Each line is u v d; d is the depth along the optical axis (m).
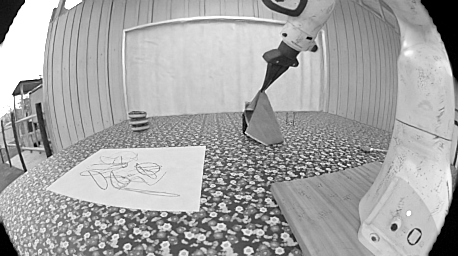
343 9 0.991
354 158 0.346
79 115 1.140
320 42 1.073
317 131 0.625
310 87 1.176
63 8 0.771
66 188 0.229
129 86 1.095
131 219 0.192
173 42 1.019
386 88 1.272
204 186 0.289
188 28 0.992
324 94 1.174
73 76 1.027
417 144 0.072
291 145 0.479
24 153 1.978
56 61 0.934
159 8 0.959
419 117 0.068
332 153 0.395
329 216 0.163
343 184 0.224
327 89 1.250
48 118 1.095
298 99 1.197
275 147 0.470
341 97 1.281
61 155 0.402
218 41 1.045
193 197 0.256
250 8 1.015
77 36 0.902
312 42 0.311
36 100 1.769
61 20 0.780
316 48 0.349
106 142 0.560
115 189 0.261
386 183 0.106
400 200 0.081
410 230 0.053
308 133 0.601
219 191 0.273
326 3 0.212
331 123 0.774
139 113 0.702
